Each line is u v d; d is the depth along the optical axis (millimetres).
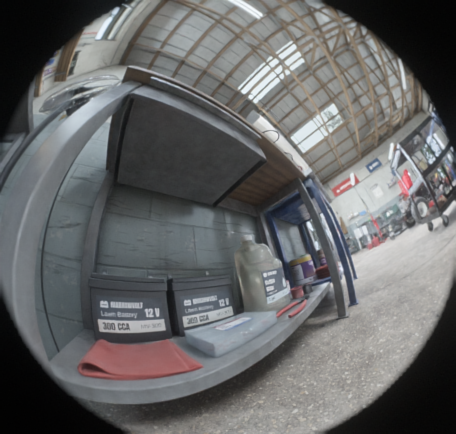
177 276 481
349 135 3768
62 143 67
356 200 4413
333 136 4085
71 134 77
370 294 421
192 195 561
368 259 1367
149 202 546
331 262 520
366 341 149
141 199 526
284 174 709
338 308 423
